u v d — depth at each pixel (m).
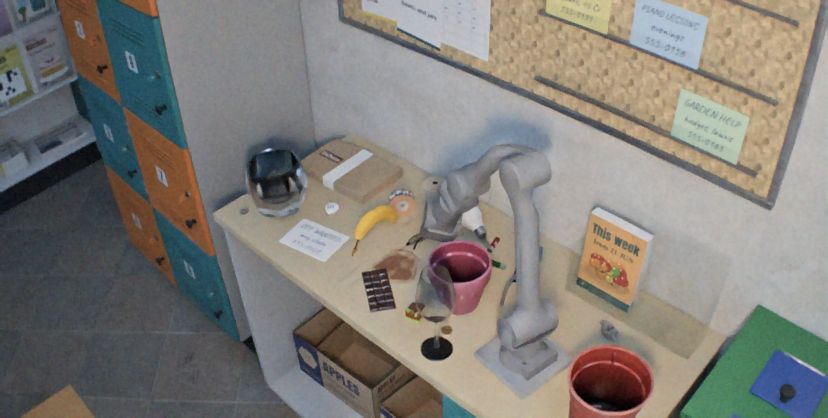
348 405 2.379
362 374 2.477
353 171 2.040
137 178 2.493
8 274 3.041
